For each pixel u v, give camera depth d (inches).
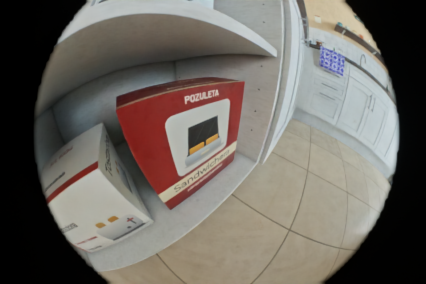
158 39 3.89
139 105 4.26
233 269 6.78
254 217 13.62
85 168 2.89
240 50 8.19
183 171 8.34
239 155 16.20
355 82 15.82
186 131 7.09
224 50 8.95
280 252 7.79
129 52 4.64
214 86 7.31
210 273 6.28
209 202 10.17
